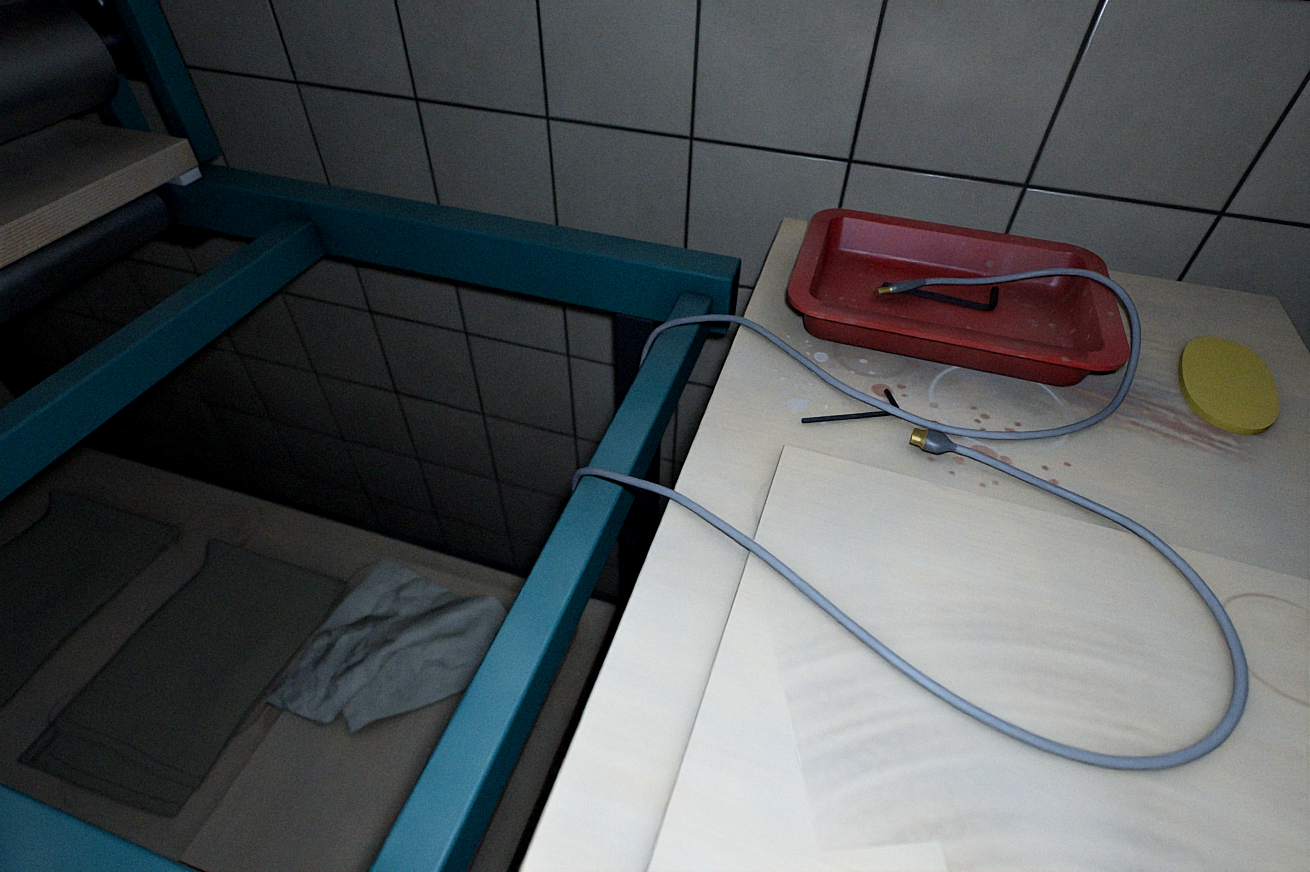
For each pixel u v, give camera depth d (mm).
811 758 285
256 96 791
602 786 280
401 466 1219
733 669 312
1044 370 455
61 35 605
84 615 1005
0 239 561
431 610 964
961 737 292
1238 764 285
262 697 928
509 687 351
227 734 887
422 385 1049
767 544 362
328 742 841
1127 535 370
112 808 828
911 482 395
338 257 923
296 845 761
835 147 629
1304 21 476
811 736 291
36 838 282
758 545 355
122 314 1176
